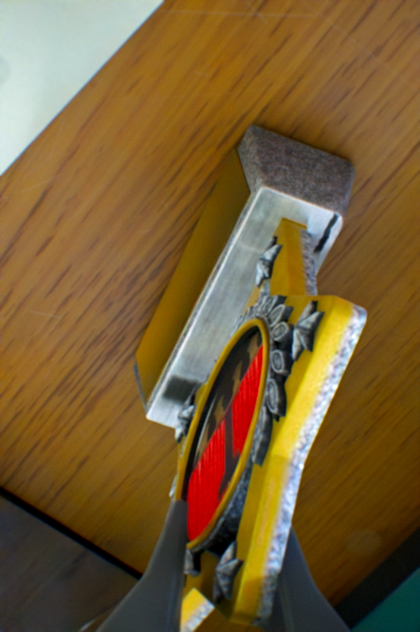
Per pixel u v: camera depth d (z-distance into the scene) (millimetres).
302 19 335
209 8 334
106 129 352
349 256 372
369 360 390
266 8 334
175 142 353
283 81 344
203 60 341
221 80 344
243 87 345
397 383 395
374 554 431
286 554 281
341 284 376
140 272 375
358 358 390
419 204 363
